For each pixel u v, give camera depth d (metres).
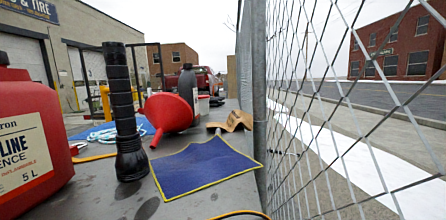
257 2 0.573
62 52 7.958
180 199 0.257
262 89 0.624
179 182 0.297
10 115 0.223
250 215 0.220
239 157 0.376
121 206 0.249
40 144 0.256
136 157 0.312
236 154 0.393
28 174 0.239
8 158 0.219
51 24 7.521
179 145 0.477
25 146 0.237
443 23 0.111
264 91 0.629
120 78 0.290
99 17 10.282
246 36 1.604
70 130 4.697
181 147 0.462
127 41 12.944
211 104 1.121
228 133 0.559
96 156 0.422
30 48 6.901
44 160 0.260
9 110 0.222
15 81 0.253
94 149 0.483
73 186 0.307
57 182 0.279
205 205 0.242
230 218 0.217
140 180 0.314
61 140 0.291
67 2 8.300
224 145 0.435
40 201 0.260
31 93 0.248
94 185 0.306
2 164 0.213
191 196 0.262
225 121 0.723
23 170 0.234
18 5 6.351
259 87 0.622
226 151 0.411
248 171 0.324
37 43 7.156
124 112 0.299
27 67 6.775
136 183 0.305
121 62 0.289
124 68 0.293
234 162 0.354
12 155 0.223
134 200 0.261
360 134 0.189
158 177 0.315
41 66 7.272
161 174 0.327
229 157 0.377
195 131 0.602
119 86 0.291
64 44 8.069
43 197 0.259
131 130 0.310
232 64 1.813
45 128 0.264
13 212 0.222
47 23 7.359
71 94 8.318
